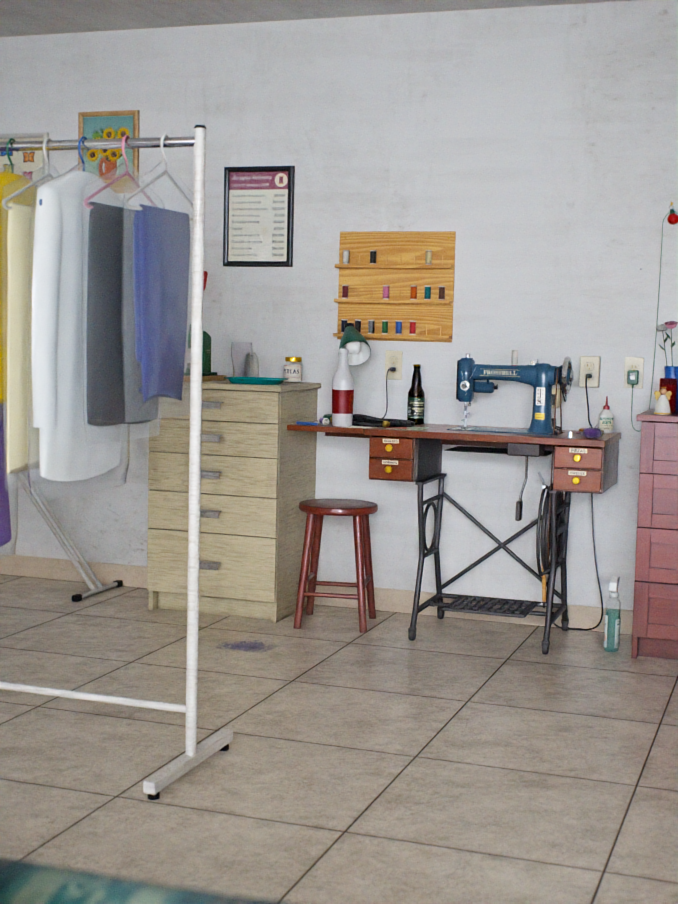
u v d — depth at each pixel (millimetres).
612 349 4936
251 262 5367
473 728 3740
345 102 5204
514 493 5100
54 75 5617
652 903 2605
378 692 4091
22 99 5677
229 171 5368
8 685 3460
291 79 5271
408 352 5197
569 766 3428
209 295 5458
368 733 3670
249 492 5005
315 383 5260
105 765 3348
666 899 2626
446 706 3955
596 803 3160
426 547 4896
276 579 5016
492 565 5150
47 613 5098
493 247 5055
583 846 2890
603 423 4837
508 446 4624
